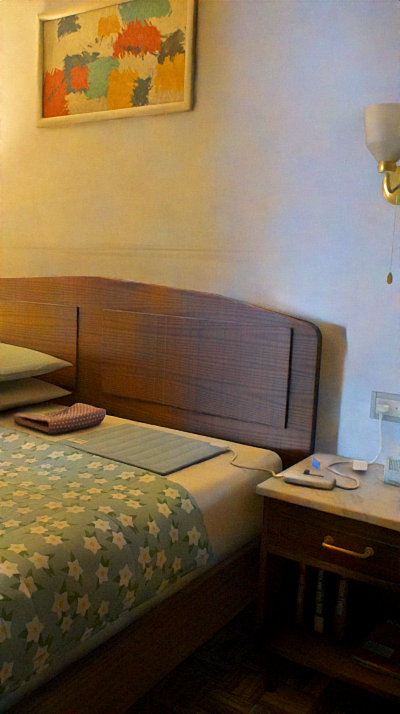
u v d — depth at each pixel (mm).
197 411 2045
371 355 1788
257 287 1965
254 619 1993
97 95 2227
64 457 1541
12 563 1020
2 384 2172
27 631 973
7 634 942
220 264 2030
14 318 2478
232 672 1727
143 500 1314
